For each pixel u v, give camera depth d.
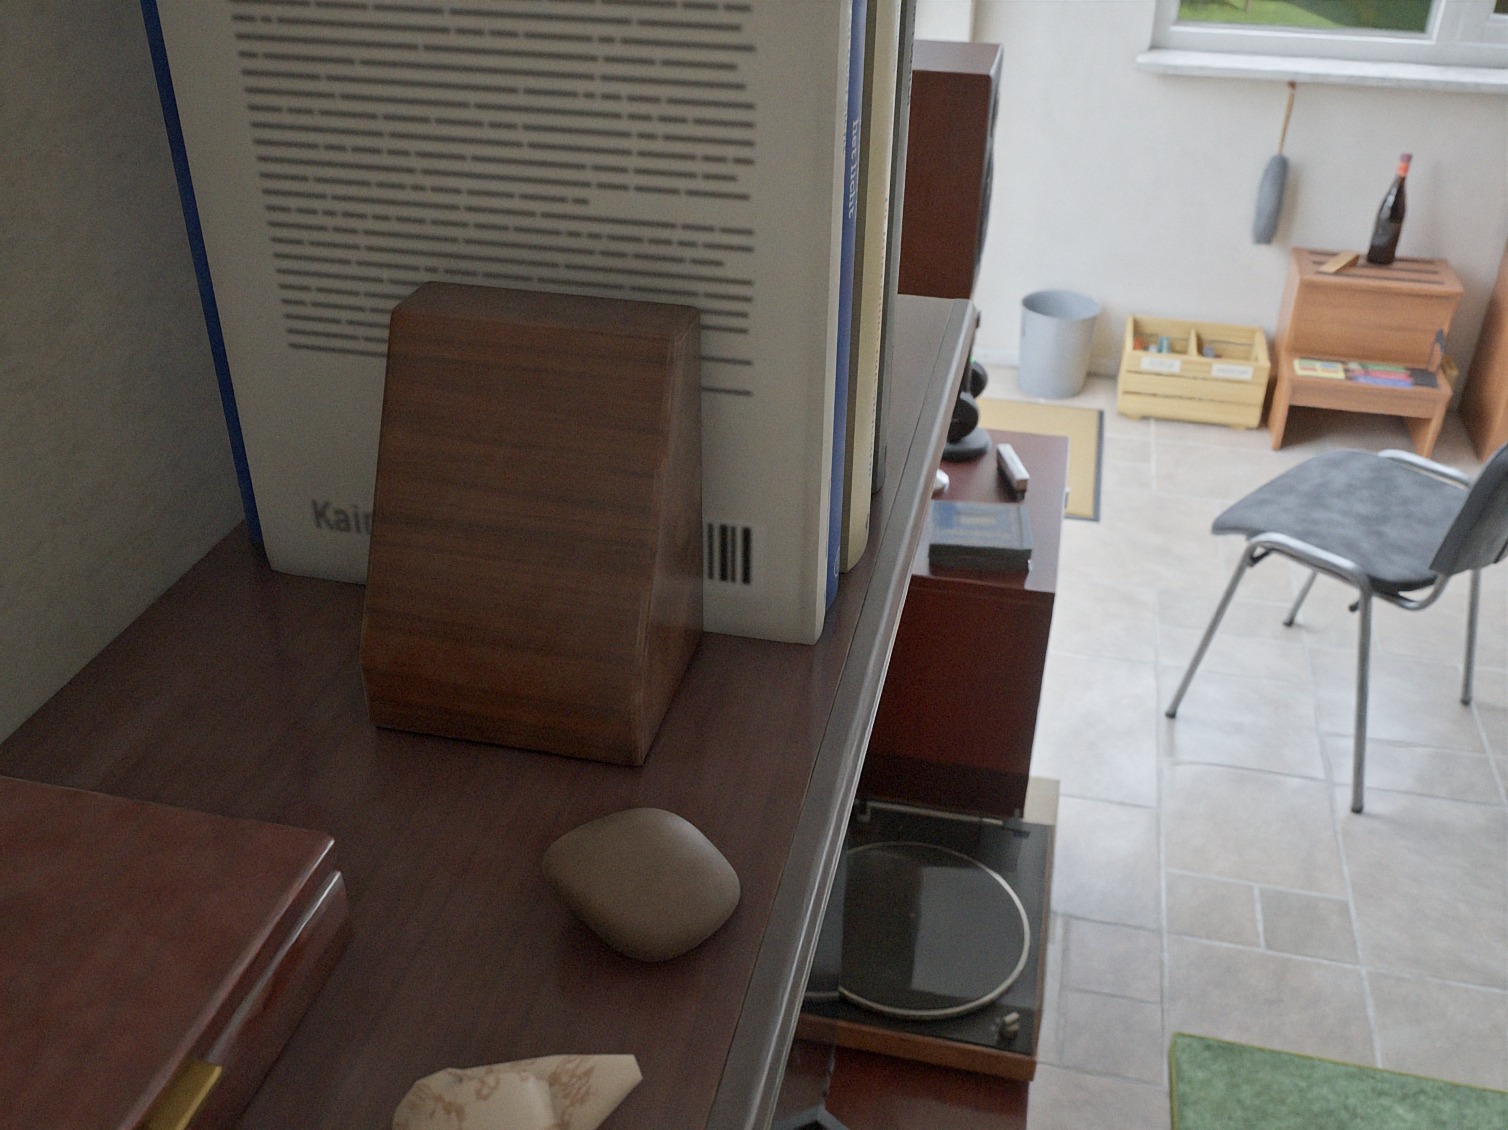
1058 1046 2.276
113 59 0.503
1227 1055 2.249
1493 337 4.057
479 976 0.403
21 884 0.376
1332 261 4.000
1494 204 4.012
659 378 0.455
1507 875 2.616
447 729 0.488
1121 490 3.863
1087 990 2.374
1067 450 2.297
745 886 0.434
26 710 0.502
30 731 0.494
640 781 0.475
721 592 0.540
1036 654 1.992
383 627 0.478
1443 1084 2.204
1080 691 3.084
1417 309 3.942
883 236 0.532
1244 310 4.322
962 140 1.801
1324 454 3.031
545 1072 0.329
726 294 0.477
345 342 0.520
